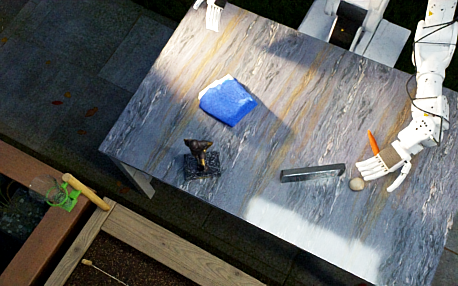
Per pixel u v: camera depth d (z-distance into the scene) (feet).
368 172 5.164
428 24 5.146
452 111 5.782
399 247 5.200
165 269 5.879
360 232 5.266
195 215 7.792
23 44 9.079
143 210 7.845
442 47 5.186
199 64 6.104
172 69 6.084
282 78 6.003
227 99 5.737
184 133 5.751
